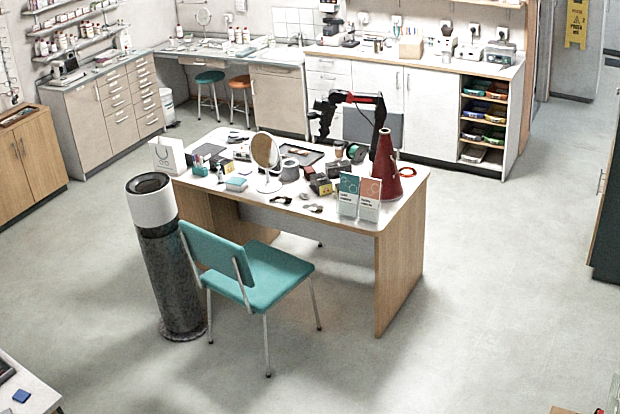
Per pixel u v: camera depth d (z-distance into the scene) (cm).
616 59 701.8
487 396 265.5
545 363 278.8
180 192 336.9
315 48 476.7
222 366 298.4
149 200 272.2
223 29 578.5
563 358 279.8
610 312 304.3
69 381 289.6
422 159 476.5
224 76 572.4
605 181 314.9
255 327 323.9
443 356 292.9
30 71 458.2
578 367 272.6
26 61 451.7
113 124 506.2
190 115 606.2
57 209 455.1
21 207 436.0
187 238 271.9
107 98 492.7
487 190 433.4
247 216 352.3
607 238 314.1
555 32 554.4
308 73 485.7
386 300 304.6
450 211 412.4
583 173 444.9
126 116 513.8
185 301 308.1
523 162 467.7
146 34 570.2
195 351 309.1
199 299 348.0
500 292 332.1
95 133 489.7
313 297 305.2
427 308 326.8
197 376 292.6
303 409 270.0
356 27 500.2
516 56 434.7
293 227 335.8
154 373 295.1
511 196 423.3
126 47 510.1
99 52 520.6
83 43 484.2
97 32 496.5
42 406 170.4
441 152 455.7
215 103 574.7
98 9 488.0
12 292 360.2
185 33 596.9
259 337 316.6
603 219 310.2
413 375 283.6
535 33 457.9
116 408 273.3
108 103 495.1
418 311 325.3
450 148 449.6
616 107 560.2
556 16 545.2
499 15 426.8
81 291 359.4
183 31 606.0
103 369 297.9
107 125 500.1
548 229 382.5
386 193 289.7
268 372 288.4
